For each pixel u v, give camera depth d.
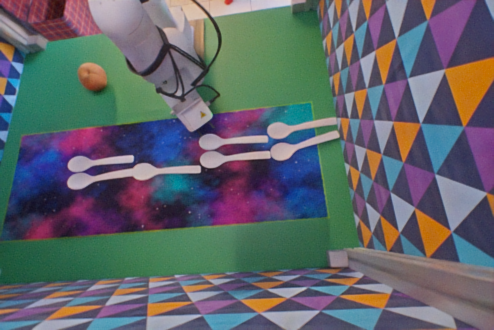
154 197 0.704
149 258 0.660
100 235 0.692
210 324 0.250
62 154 0.779
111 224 0.697
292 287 0.400
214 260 0.639
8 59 0.855
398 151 0.377
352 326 0.220
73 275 0.671
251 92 0.761
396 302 0.283
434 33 0.274
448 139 0.268
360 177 0.556
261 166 0.692
